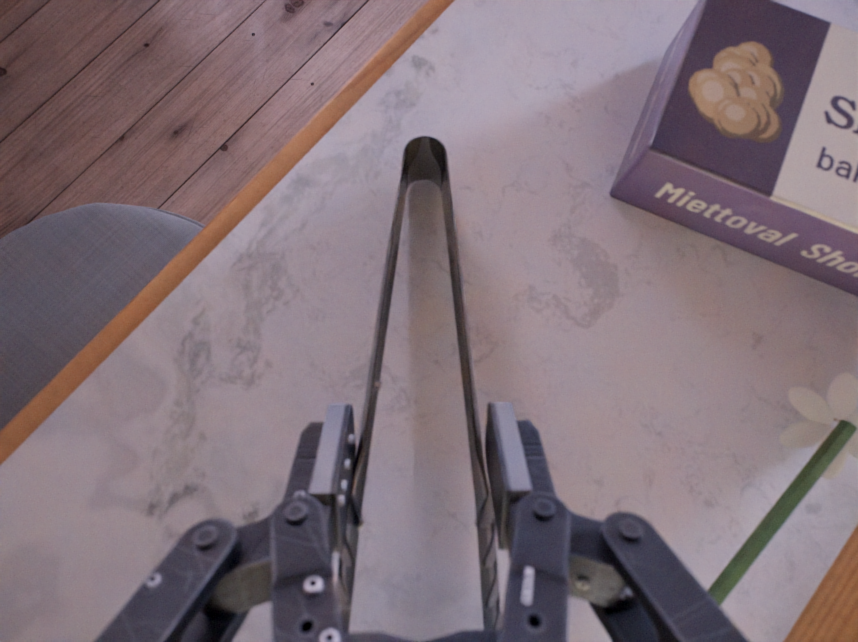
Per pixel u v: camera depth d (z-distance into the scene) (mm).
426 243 225
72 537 199
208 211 1012
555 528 124
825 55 201
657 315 222
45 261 482
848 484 212
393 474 207
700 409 216
